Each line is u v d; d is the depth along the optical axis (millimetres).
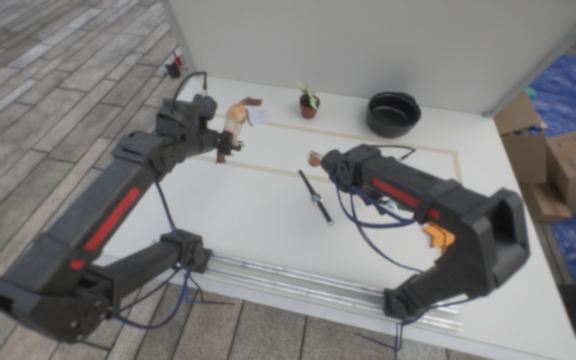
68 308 263
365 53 875
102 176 321
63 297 262
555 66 2587
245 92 1061
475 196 280
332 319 591
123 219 327
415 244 692
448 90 934
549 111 2193
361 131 936
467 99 951
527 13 680
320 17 801
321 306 606
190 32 946
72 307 268
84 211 290
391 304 561
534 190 1577
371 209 752
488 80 868
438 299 380
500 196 265
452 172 832
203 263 623
